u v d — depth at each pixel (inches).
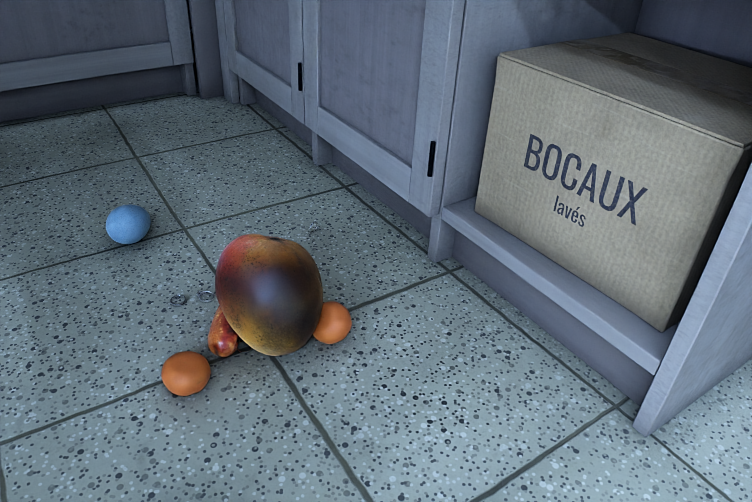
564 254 26.98
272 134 48.40
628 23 32.83
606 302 25.36
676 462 23.13
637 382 25.28
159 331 28.23
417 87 29.74
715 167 19.87
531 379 26.69
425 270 33.40
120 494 20.94
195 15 50.31
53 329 27.95
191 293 30.75
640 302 24.25
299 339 25.64
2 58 44.52
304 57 38.81
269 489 21.46
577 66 25.30
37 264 32.22
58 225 35.62
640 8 32.76
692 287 23.03
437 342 28.49
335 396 25.36
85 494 20.85
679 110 21.26
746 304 22.48
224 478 21.75
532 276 27.26
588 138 23.90
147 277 31.71
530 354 28.05
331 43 35.80
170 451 22.61
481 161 31.73
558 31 29.92
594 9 30.61
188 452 22.62
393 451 23.12
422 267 33.63
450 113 28.70
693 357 21.88
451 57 26.91
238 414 24.29
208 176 41.76
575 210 25.59
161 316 29.13
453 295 31.61
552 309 28.59
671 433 24.35
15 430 22.97
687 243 21.60
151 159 43.67
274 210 38.20
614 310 24.92
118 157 43.74
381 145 34.26
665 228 22.22
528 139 26.63
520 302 30.49
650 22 32.47
